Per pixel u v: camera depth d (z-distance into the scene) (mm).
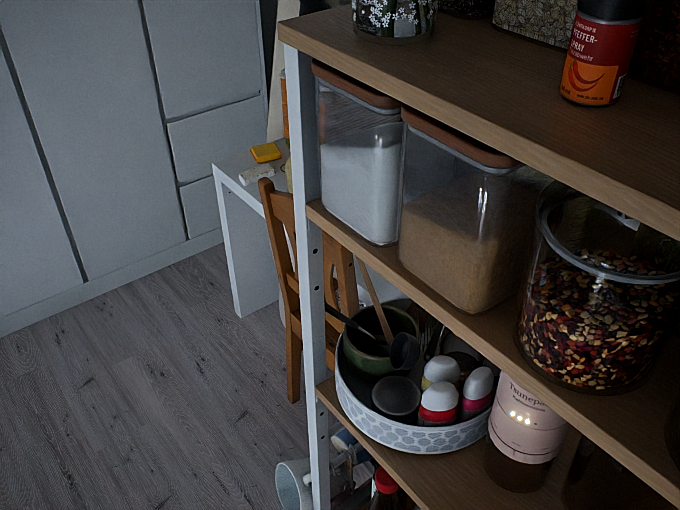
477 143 380
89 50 2169
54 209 2380
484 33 467
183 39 2362
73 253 2525
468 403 645
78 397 2291
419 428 635
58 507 1954
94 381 2350
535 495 633
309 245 614
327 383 749
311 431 817
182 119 2530
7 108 2097
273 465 2065
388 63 422
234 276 2465
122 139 2410
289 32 483
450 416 639
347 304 1573
